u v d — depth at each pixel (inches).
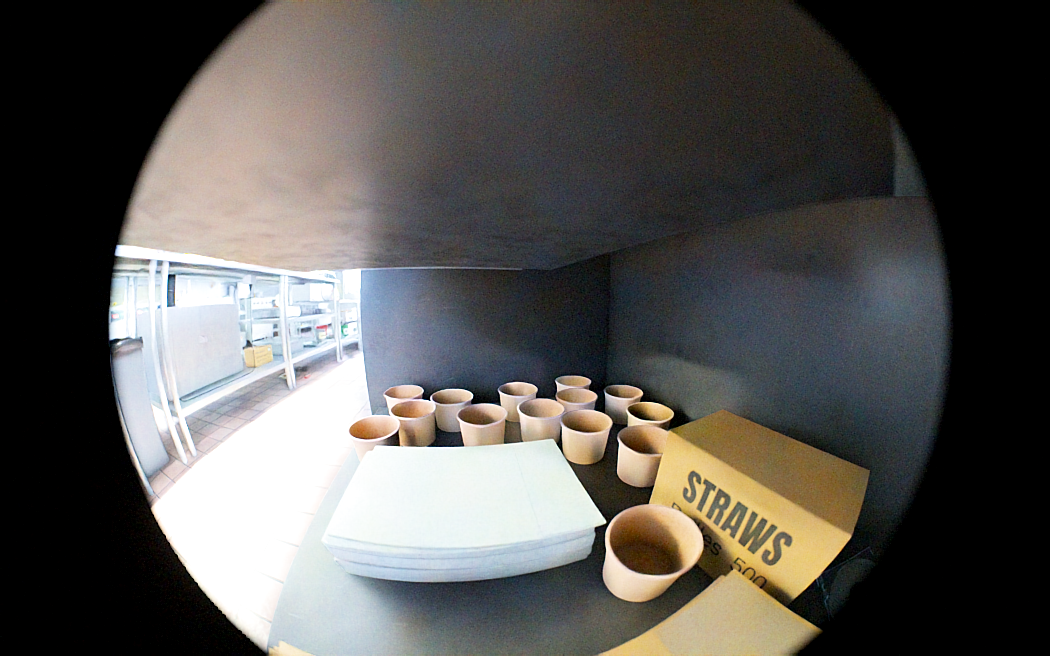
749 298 12.52
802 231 8.09
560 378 27.09
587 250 9.33
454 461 11.58
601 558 7.68
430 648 2.84
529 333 26.74
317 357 99.08
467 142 2.55
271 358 51.95
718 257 14.73
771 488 4.43
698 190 3.33
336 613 2.75
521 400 21.63
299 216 3.70
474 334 25.03
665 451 9.73
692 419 17.08
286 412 41.86
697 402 16.77
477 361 25.39
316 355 102.85
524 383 24.96
